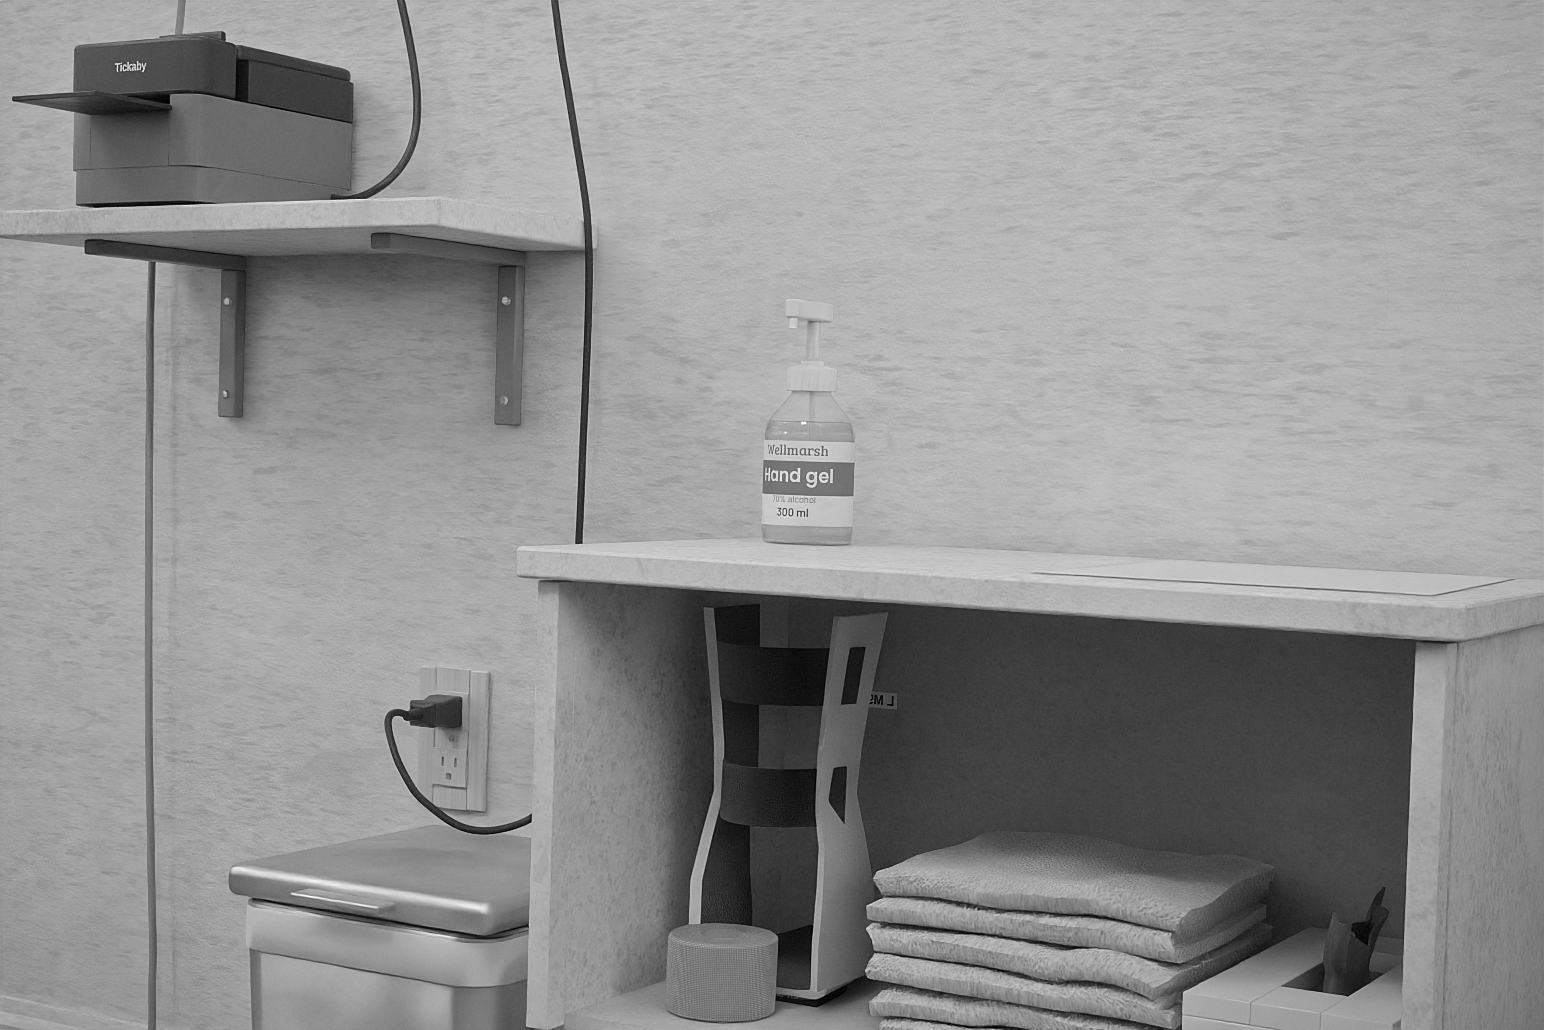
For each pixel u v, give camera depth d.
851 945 1.578
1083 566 1.470
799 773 1.553
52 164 2.177
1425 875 1.224
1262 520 1.595
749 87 1.796
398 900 1.621
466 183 1.934
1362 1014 1.301
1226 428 1.607
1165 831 1.605
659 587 1.602
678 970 1.523
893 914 1.465
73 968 2.175
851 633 1.559
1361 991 1.357
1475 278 1.522
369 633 1.992
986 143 1.696
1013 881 1.434
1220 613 1.268
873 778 1.719
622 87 1.855
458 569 1.943
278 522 2.042
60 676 2.179
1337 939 1.371
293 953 1.674
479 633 1.933
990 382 1.697
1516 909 1.368
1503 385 1.513
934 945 1.452
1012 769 1.663
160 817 2.117
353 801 2.003
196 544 2.091
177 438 2.101
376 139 1.982
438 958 1.608
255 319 2.053
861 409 1.750
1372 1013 1.304
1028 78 1.679
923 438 1.725
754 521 1.798
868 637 1.580
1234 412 1.604
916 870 1.462
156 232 1.838
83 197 1.877
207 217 1.810
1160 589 1.286
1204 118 1.613
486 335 1.926
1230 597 1.265
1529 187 1.504
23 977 2.208
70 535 2.170
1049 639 1.647
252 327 2.055
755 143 1.794
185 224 1.822
